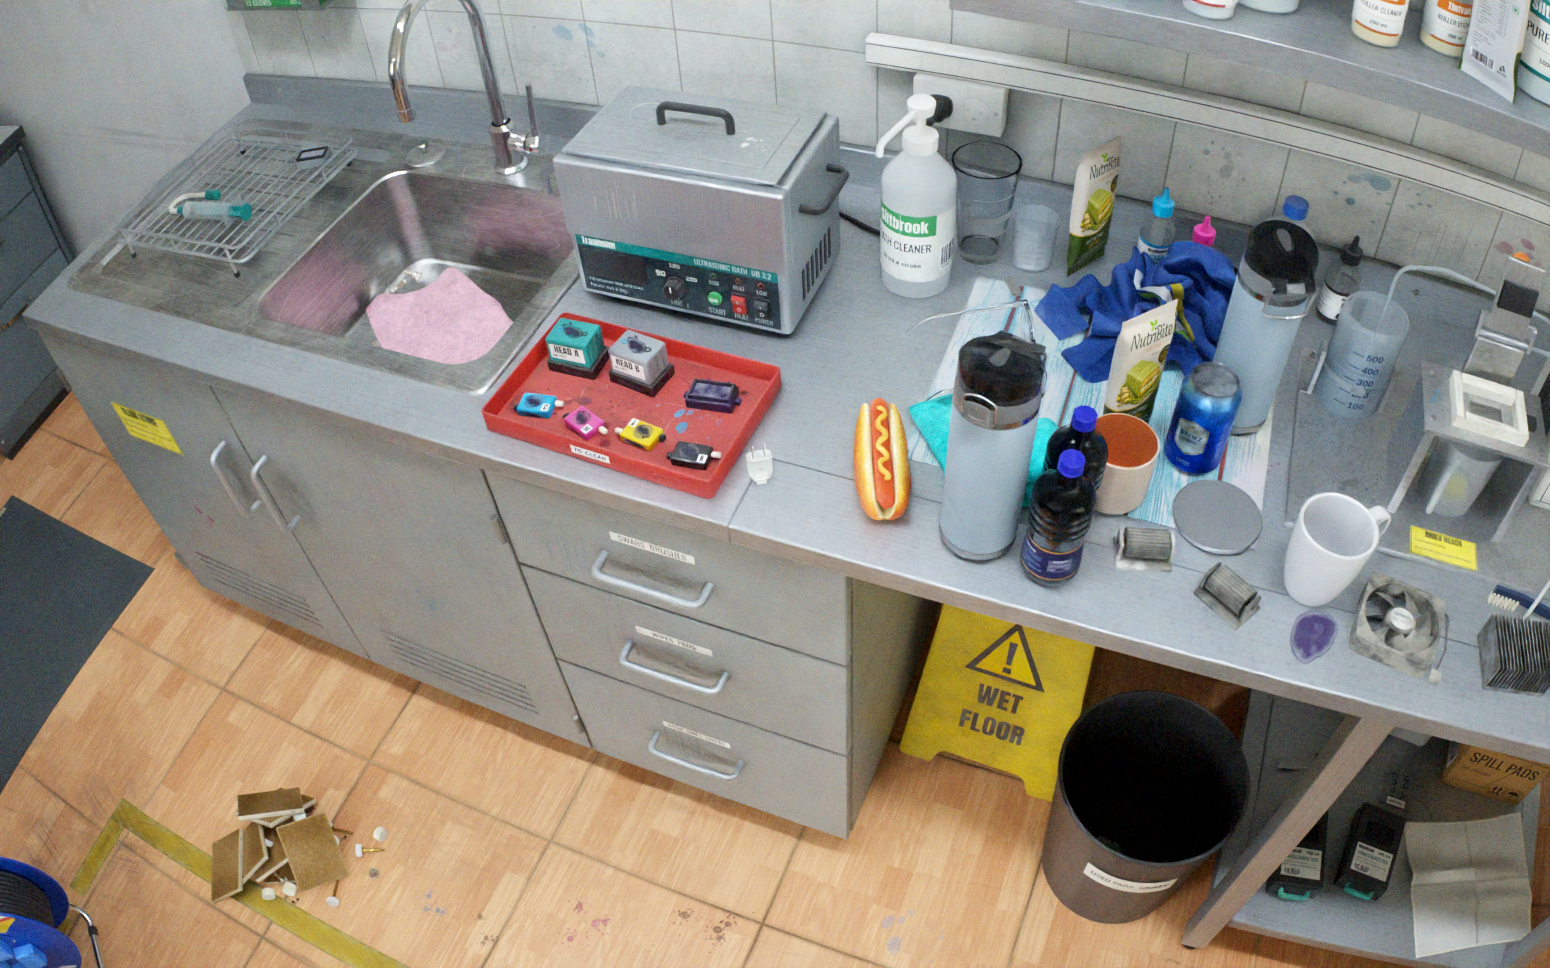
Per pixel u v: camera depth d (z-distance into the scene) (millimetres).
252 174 1676
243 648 2151
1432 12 955
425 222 1748
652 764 1794
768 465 1180
